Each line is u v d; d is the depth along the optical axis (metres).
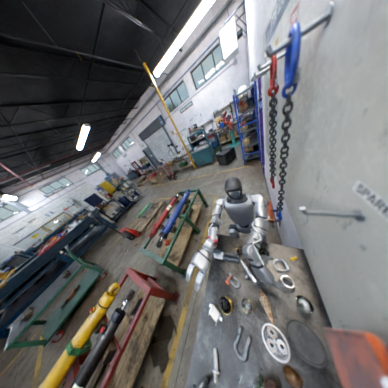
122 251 2.598
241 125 2.530
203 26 3.432
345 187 0.216
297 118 0.389
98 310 0.963
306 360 0.326
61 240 2.827
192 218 2.021
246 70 3.722
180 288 1.386
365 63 0.156
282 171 0.449
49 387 0.714
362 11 0.152
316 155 0.300
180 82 4.737
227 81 4.092
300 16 0.299
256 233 0.514
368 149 0.165
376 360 0.115
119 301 1.645
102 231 3.515
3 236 4.559
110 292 1.061
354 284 0.222
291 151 0.484
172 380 0.889
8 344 1.299
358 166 0.184
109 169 11.417
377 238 0.167
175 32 3.319
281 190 0.503
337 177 0.234
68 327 1.717
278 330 0.412
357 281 0.214
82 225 3.189
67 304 1.867
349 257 0.227
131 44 2.909
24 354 1.718
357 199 0.193
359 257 0.203
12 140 3.621
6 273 2.431
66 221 5.589
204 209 2.356
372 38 0.144
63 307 1.857
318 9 0.232
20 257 4.832
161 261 1.199
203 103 4.887
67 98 3.345
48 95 2.913
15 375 1.530
